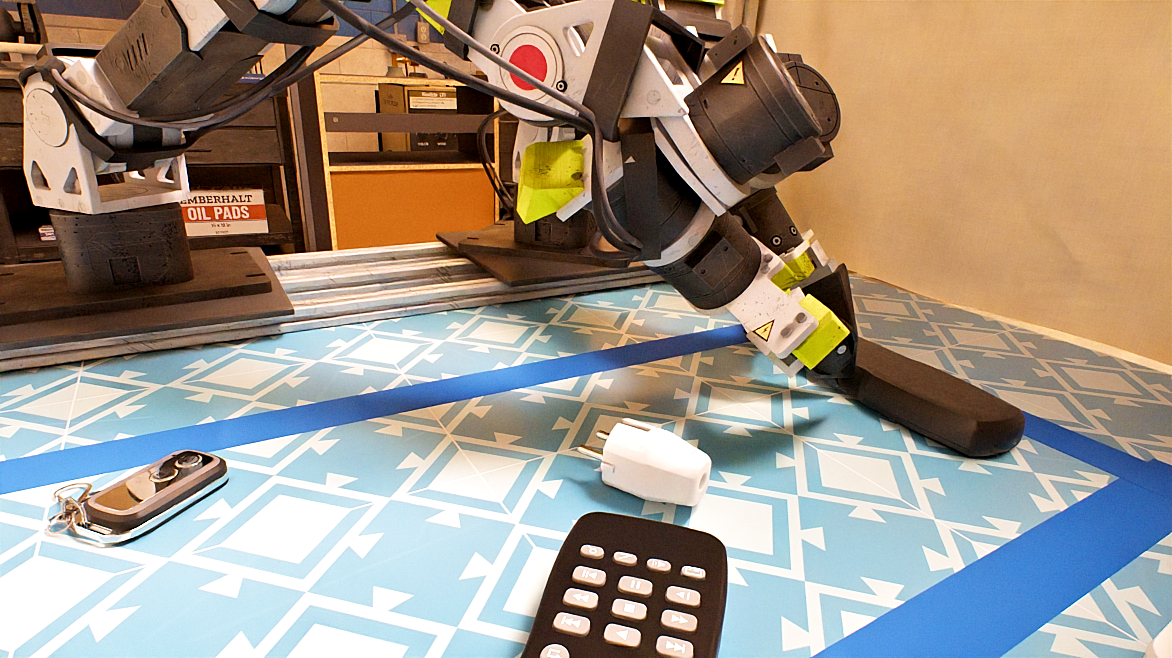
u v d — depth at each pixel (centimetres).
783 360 37.6
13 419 38.5
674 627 22.3
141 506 29.7
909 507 34.3
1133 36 53.3
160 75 41.4
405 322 55.9
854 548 31.1
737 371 49.5
